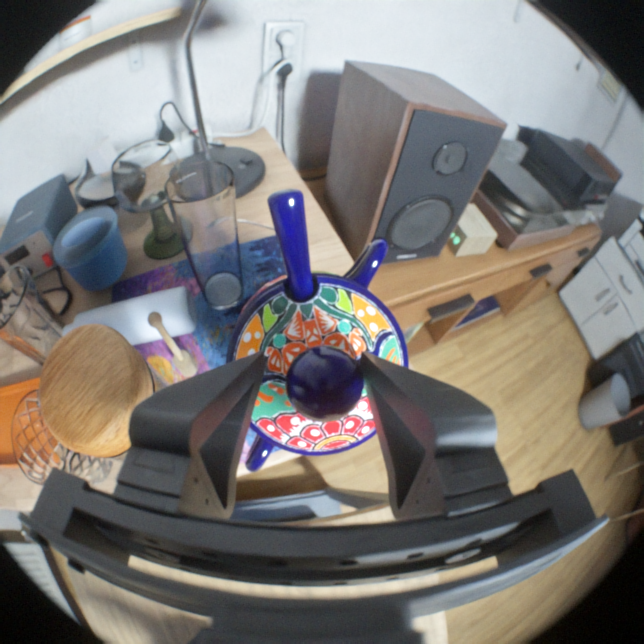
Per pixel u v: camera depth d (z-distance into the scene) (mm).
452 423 70
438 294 599
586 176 610
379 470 996
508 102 697
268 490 929
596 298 1197
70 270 278
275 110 569
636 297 910
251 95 514
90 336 150
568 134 895
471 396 82
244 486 926
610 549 670
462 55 520
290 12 358
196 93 352
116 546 58
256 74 473
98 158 318
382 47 482
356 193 495
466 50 504
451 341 1287
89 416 127
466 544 52
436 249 573
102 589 177
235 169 444
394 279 573
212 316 337
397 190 409
